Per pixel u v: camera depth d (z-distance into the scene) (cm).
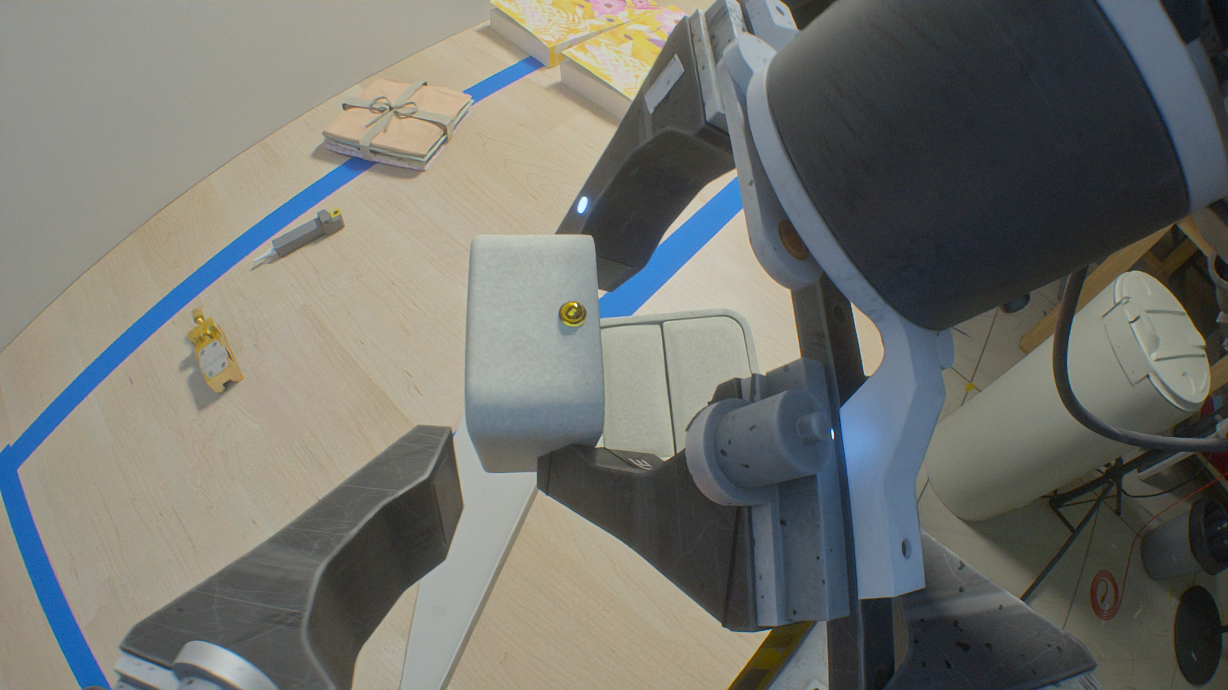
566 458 13.8
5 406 32.7
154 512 31.7
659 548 9.9
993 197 5.5
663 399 19.2
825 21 7.0
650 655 31.9
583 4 65.4
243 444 35.7
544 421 12.8
